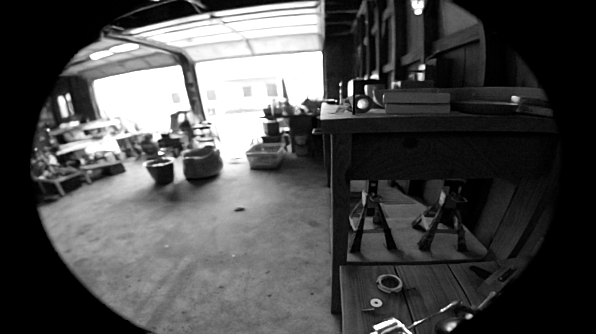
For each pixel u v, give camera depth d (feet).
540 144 1.437
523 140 1.445
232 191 6.484
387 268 1.807
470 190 3.135
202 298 2.808
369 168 1.676
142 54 13.828
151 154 12.103
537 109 1.317
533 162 1.507
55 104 18.153
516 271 1.314
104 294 2.701
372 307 1.432
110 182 7.759
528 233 1.715
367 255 2.517
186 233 4.431
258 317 2.506
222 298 2.815
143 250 3.869
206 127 12.470
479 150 1.522
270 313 2.565
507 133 1.440
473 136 1.482
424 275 1.682
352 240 2.628
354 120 1.443
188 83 16.248
